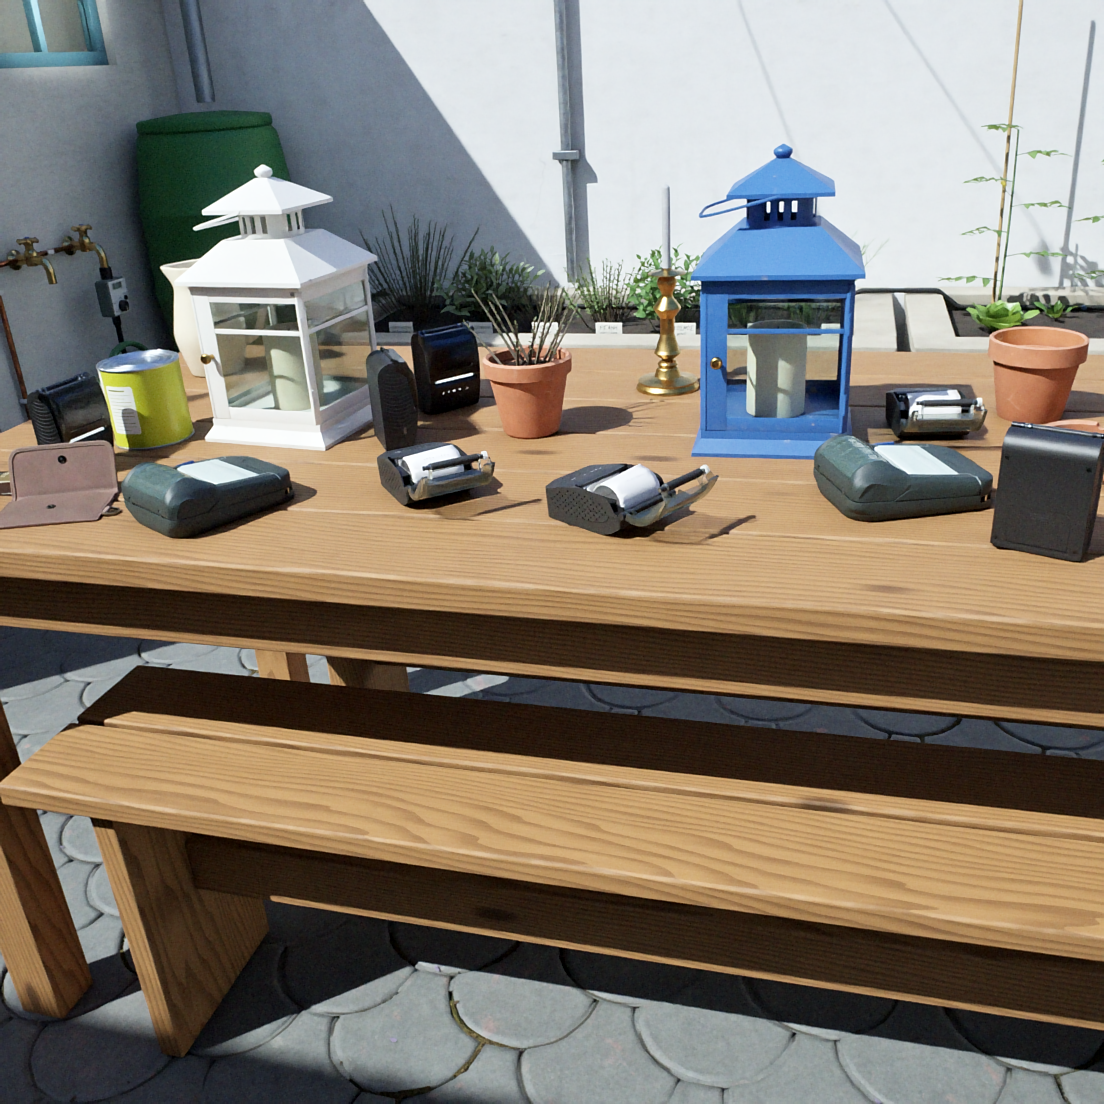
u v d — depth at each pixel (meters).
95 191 3.201
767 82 3.092
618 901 1.236
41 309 3.016
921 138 3.050
